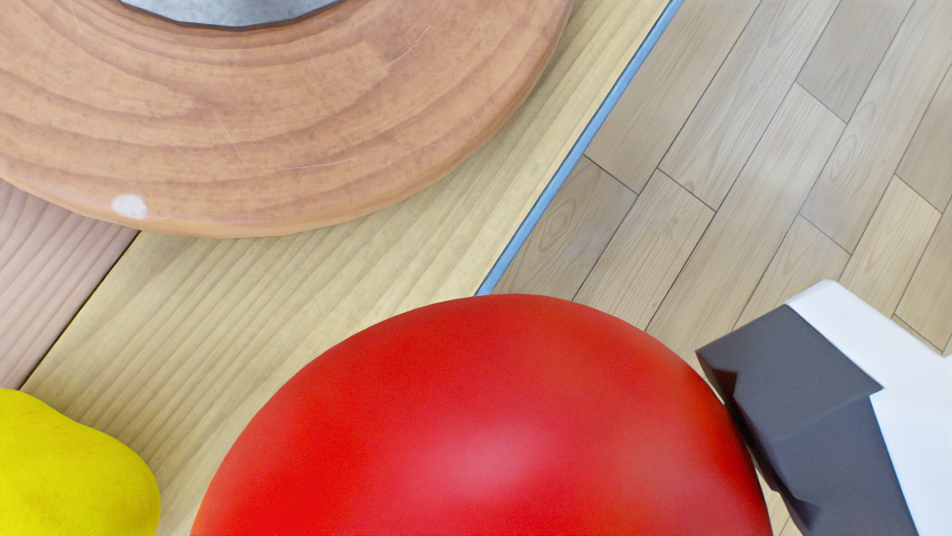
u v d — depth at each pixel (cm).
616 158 147.7
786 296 153.9
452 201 31.5
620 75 34.0
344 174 27.1
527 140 32.5
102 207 25.3
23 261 27.3
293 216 26.7
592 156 146.5
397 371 5.1
